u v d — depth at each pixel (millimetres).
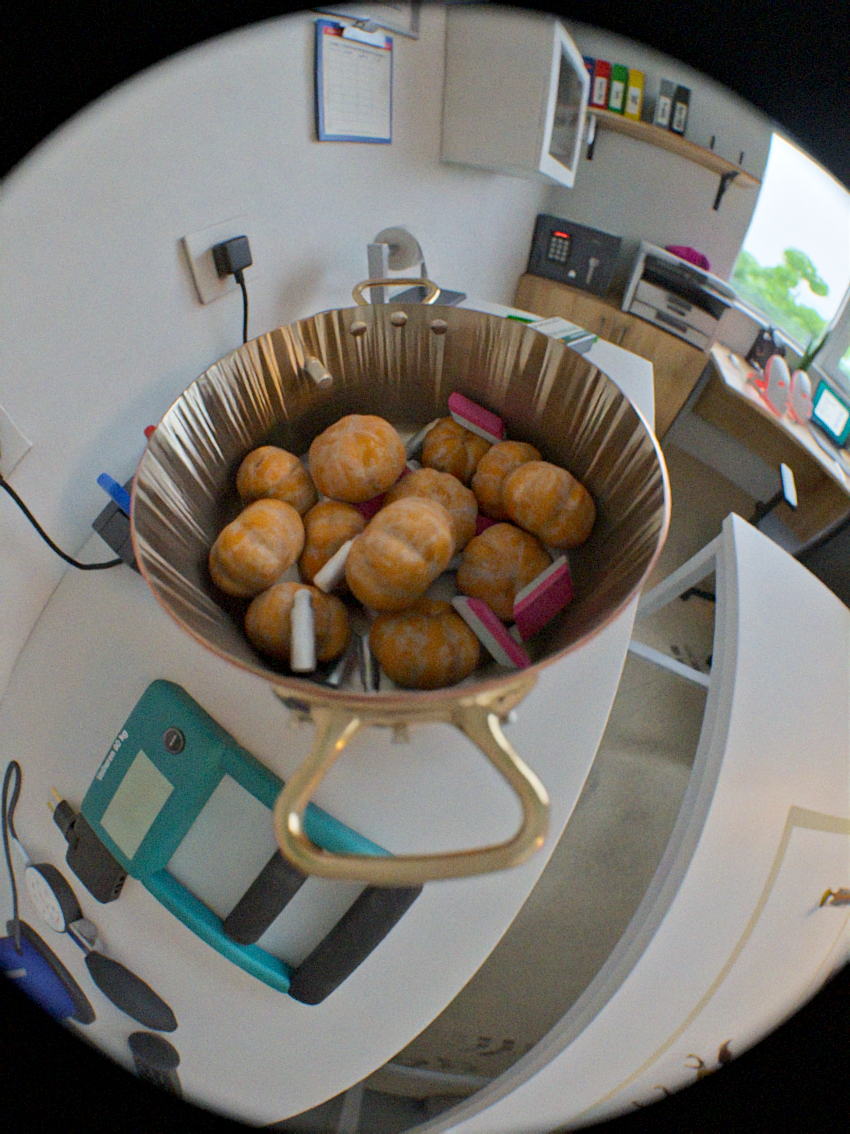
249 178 164
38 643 192
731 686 311
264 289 293
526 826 61
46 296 91
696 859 213
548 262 1001
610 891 707
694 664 1067
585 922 659
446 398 254
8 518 150
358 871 53
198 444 163
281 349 182
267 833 155
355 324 192
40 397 139
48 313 103
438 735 188
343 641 171
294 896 137
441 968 116
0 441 115
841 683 284
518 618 170
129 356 203
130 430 247
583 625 132
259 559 154
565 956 596
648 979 138
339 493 184
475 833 161
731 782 250
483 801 170
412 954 122
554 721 192
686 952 147
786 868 165
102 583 224
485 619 171
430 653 155
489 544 188
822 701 277
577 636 119
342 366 220
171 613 86
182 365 264
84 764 155
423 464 256
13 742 143
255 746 180
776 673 307
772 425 1044
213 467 182
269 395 201
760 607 354
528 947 631
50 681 179
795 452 1033
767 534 802
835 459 664
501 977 572
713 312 795
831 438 727
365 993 103
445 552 146
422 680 158
